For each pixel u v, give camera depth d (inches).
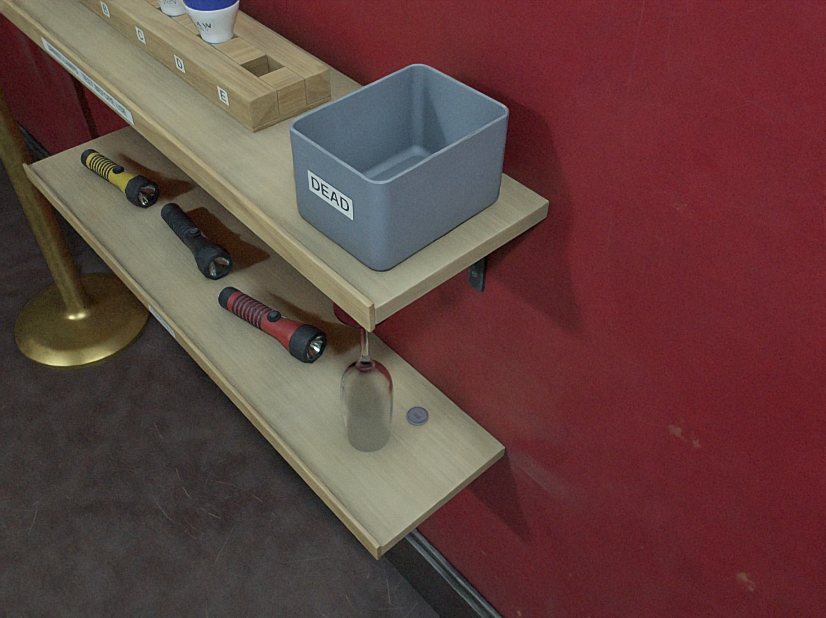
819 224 18.51
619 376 26.86
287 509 57.47
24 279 74.20
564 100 22.72
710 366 23.40
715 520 26.67
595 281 25.46
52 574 53.72
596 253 24.79
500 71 24.14
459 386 35.98
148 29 30.44
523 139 24.82
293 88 27.82
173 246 44.71
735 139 19.12
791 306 20.21
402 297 22.34
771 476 23.67
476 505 40.84
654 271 23.27
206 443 61.44
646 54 19.87
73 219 45.94
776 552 25.12
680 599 30.60
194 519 56.80
